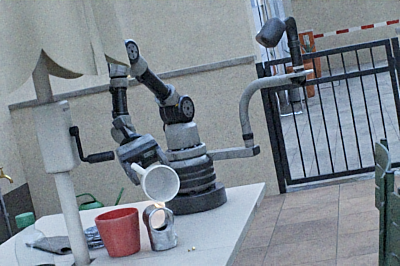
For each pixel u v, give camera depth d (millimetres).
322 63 17480
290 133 8289
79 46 1483
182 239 1730
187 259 1556
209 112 5376
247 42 9242
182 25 9365
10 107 5659
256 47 9441
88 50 1490
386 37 17088
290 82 1847
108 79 8127
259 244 4189
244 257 3999
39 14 1492
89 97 5535
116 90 1814
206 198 1975
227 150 1994
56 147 1627
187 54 9413
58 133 1621
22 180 5689
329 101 10674
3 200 5269
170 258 1589
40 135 1630
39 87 1626
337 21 17251
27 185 5734
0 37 1432
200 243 1663
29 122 5663
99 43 1511
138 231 1694
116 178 5597
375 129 7346
